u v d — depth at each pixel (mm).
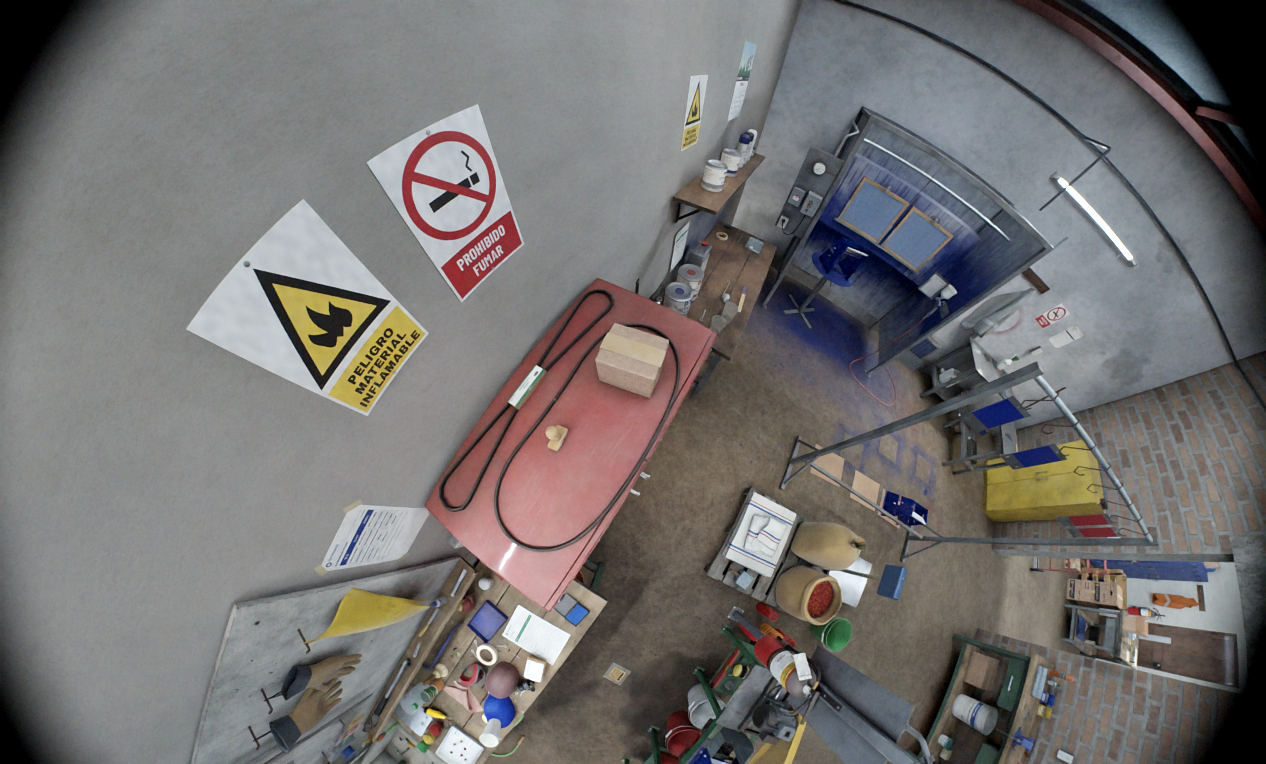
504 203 402
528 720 1393
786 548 1773
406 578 619
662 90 490
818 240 2276
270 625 216
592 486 622
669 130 653
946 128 709
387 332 344
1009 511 1382
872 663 1376
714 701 1152
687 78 519
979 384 1879
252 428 187
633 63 359
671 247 1375
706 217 1653
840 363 2471
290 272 172
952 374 1907
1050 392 330
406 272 323
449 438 629
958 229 1083
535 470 637
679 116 637
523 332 702
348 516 393
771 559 1699
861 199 1511
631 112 477
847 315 2724
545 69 257
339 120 125
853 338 2596
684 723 1259
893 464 2052
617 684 1538
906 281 1883
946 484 1909
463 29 139
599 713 1436
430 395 506
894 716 373
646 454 639
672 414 680
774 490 2053
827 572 1721
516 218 452
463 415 643
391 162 202
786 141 1615
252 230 115
